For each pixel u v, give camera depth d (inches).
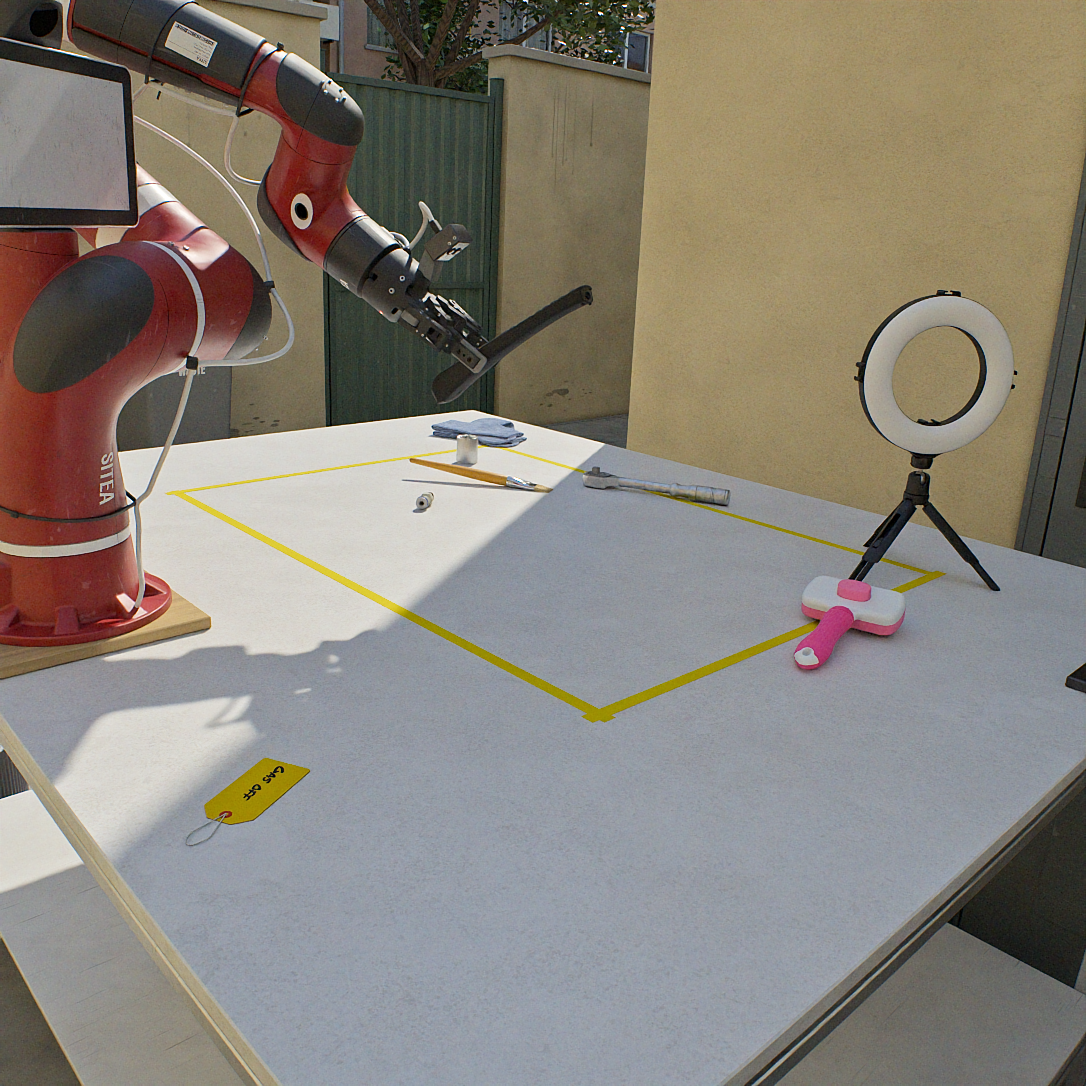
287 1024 20.83
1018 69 58.80
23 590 37.84
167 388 167.51
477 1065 20.05
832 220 70.09
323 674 37.39
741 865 27.05
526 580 48.41
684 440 83.99
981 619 45.93
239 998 21.47
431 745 32.66
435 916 24.49
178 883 25.16
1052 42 57.05
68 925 58.17
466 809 29.14
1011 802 30.60
